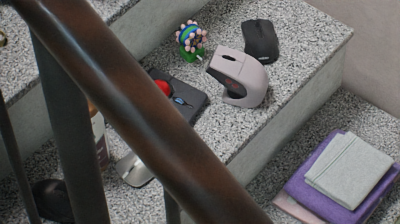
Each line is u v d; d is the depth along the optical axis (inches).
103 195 37.02
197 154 28.84
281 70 66.16
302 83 65.49
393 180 67.84
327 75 70.79
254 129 62.39
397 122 72.14
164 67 66.07
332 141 67.81
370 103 76.03
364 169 65.93
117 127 28.76
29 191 42.51
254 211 29.30
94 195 36.30
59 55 28.42
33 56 56.93
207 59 66.72
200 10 70.20
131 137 28.66
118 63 28.44
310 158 67.34
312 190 65.36
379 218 65.88
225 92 64.00
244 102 63.29
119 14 60.27
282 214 65.97
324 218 64.66
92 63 28.18
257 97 62.81
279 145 69.39
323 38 68.47
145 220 57.08
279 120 66.82
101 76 28.22
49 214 56.43
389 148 70.34
